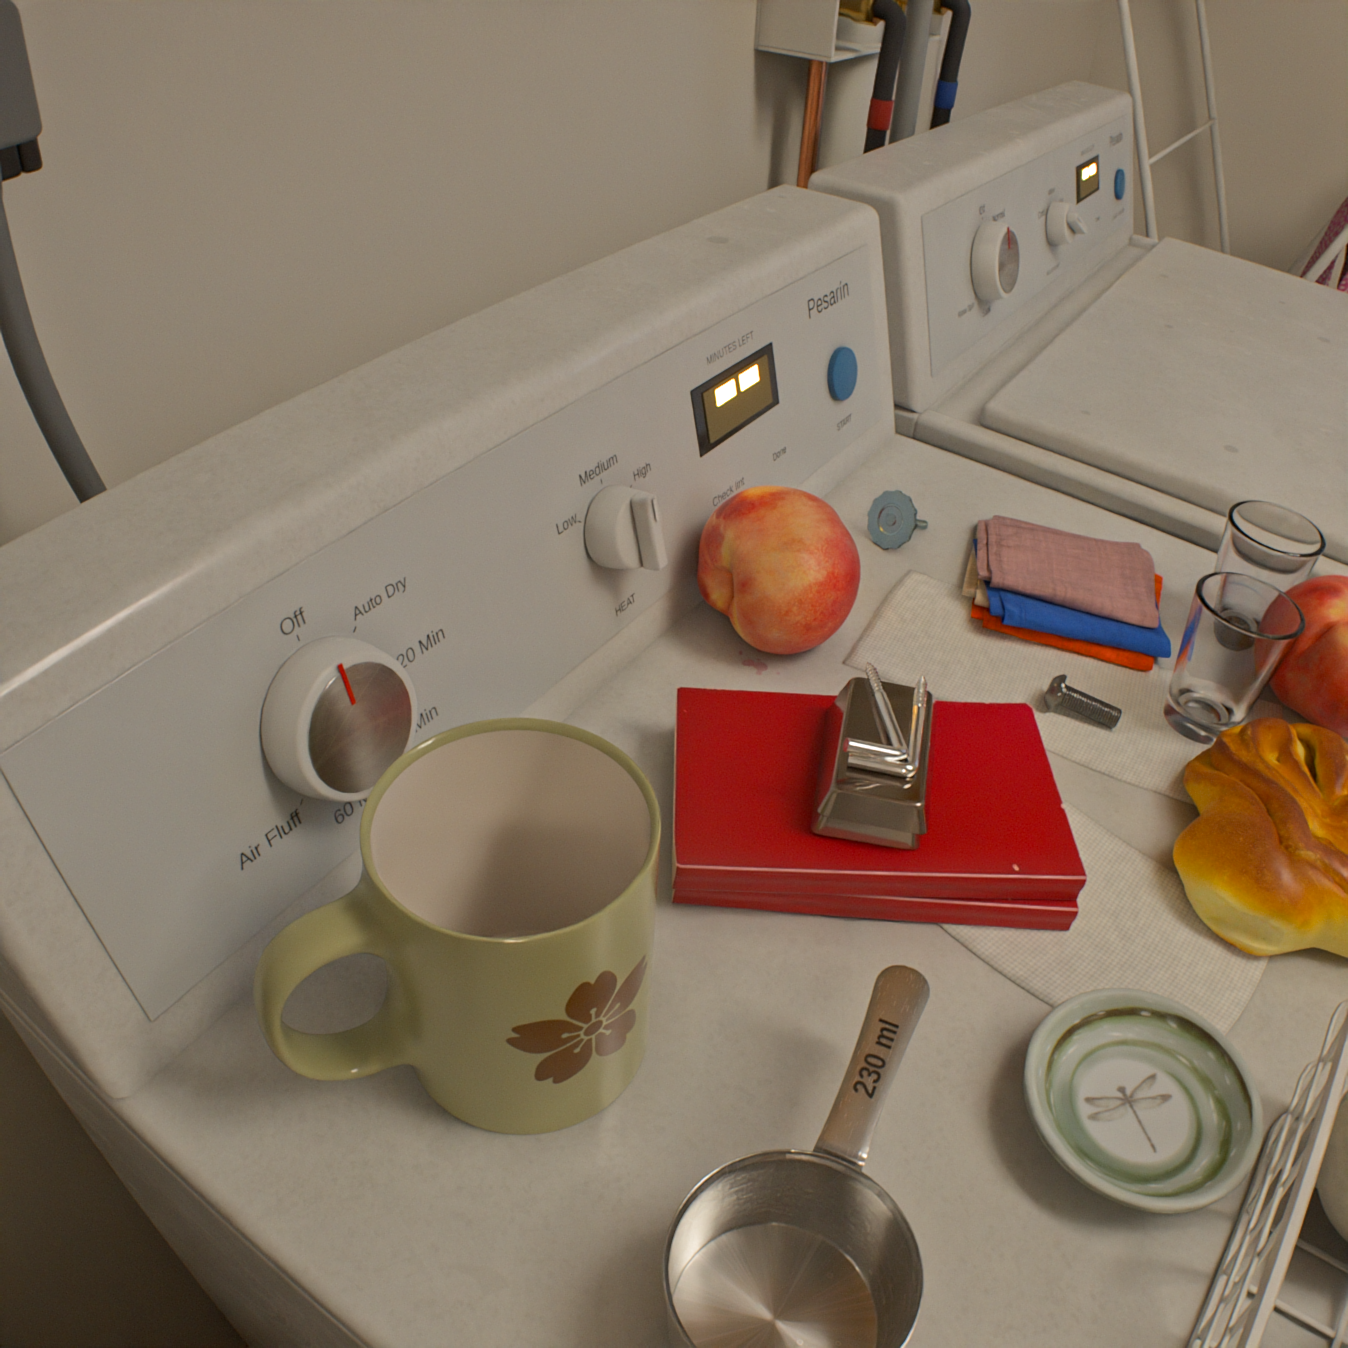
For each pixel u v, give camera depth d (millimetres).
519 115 694
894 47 846
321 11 535
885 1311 341
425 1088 409
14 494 512
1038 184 974
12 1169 682
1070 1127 397
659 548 553
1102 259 1186
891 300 808
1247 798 487
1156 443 808
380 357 513
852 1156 346
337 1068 378
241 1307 588
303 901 454
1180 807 541
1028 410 835
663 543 555
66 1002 370
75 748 356
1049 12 1420
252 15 504
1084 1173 369
